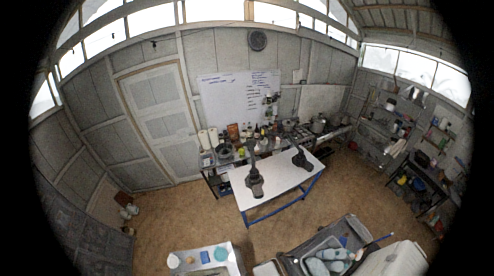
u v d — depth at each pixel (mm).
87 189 649
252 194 970
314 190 1799
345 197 1560
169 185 1874
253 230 1335
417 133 989
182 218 1414
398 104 1329
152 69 939
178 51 940
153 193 1708
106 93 777
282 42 1307
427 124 746
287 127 1760
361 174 1885
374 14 918
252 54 1286
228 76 1284
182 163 1790
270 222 1424
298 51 1449
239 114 1617
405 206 924
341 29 1354
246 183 1063
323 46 1515
